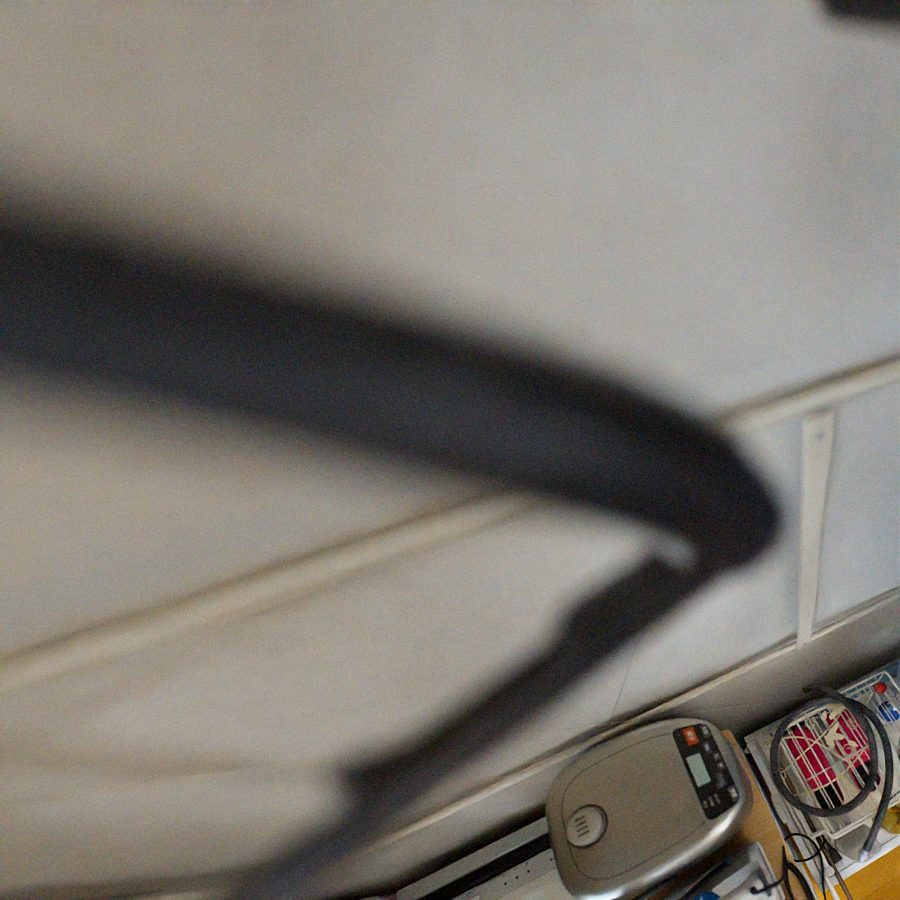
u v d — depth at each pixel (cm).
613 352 22.0
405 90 13.2
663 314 21.6
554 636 8.7
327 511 21.8
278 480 19.7
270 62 11.9
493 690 8.3
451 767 8.2
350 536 23.3
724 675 64.4
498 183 15.6
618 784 51.7
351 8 11.8
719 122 17.0
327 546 23.2
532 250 17.4
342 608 26.7
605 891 46.3
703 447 6.2
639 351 22.5
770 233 21.0
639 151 16.6
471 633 33.8
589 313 20.1
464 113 14.0
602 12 13.7
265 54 11.7
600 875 46.9
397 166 14.2
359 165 13.9
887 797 57.4
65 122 11.2
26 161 11.4
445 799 57.0
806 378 29.0
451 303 17.6
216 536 20.4
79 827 31.1
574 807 50.6
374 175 14.2
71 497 17.0
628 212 17.9
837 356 28.7
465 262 16.8
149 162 12.2
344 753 38.7
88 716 24.6
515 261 17.5
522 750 55.8
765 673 77.7
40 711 23.1
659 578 9.1
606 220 17.8
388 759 7.4
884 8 9.2
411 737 7.9
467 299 17.7
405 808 8.0
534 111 14.6
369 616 28.1
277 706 30.6
